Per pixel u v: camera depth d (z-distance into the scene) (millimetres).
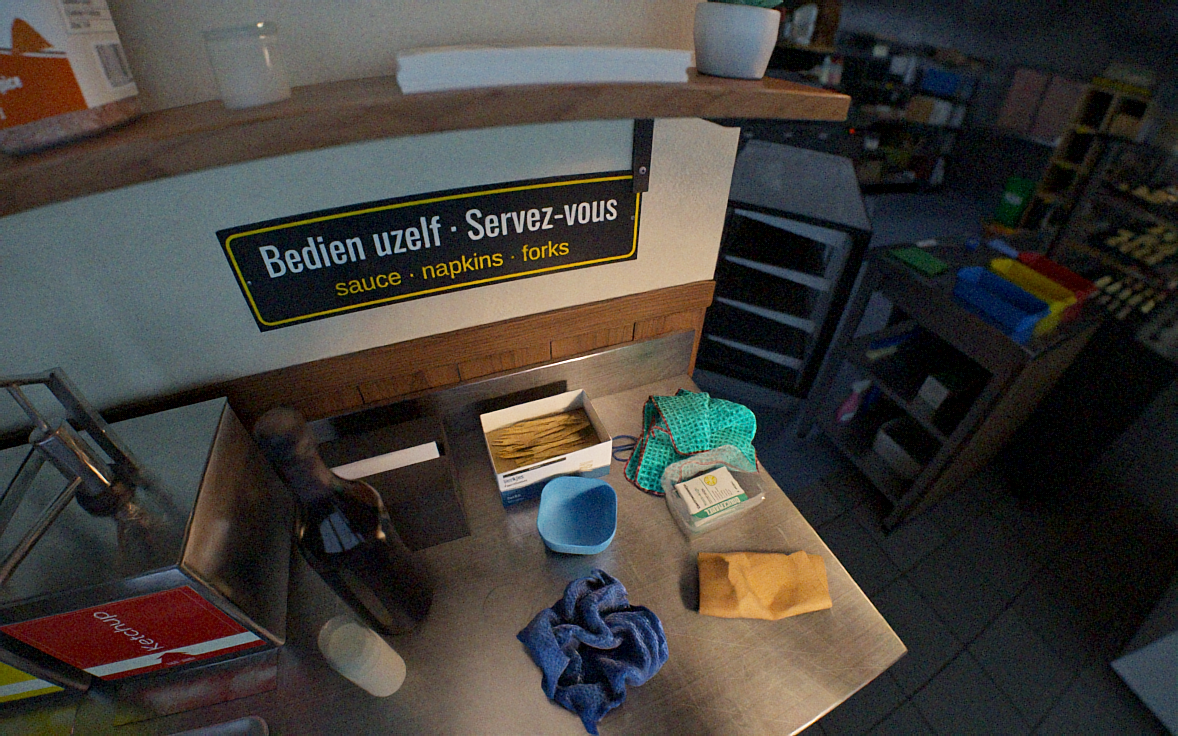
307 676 402
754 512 593
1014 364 1004
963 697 1056
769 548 550
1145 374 1092
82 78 204
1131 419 1146
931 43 4422
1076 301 1152
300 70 353
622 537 562
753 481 635
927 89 4614
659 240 637
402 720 382
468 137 455
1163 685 860
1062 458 1381
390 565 382
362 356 543
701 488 579
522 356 664
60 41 186
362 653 345
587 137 506
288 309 473
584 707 381
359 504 353
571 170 524
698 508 556
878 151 4365
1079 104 3319
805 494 1664
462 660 434
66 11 184
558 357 693
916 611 1278
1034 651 1130
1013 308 1003
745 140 3471
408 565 416
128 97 247
